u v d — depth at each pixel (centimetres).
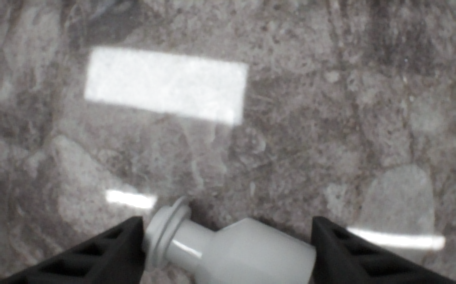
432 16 13.4
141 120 14.6
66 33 14.9
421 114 13.6
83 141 14.9
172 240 12.2
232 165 14.3
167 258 12.4
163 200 14.6
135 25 14.6
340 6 13.8
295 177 14.1
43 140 15.1
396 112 13.7
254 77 14.2
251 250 11.2
